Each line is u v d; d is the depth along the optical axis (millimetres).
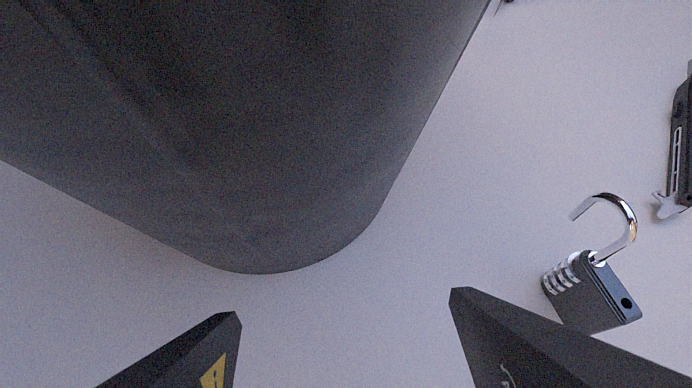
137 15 57
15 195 288
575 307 226
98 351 229
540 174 308
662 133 336
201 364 90
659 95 364
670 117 348
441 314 245
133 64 65
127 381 71
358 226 242
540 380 67
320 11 69
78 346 230
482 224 282
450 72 157
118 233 272
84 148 89
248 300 248
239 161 106
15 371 221
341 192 161
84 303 244
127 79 67
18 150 93
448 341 236
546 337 72
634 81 374
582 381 54
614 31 420
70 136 84
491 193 297
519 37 409
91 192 120
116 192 117
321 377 224
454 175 306
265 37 69
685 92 339
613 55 396
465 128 334
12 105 72
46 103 72
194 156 96
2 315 238
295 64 79
